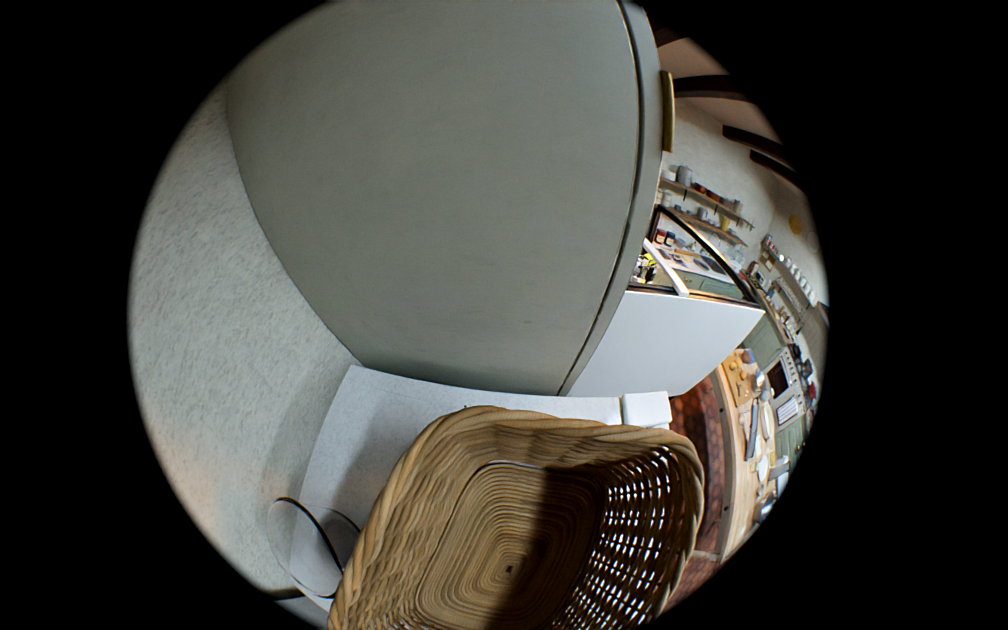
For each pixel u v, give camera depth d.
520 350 0.274
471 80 0.068
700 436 0.929
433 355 0.333
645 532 0.067
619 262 0.150
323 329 0.348
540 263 0.169
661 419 0.211
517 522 0.167
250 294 0.180
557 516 0.162
